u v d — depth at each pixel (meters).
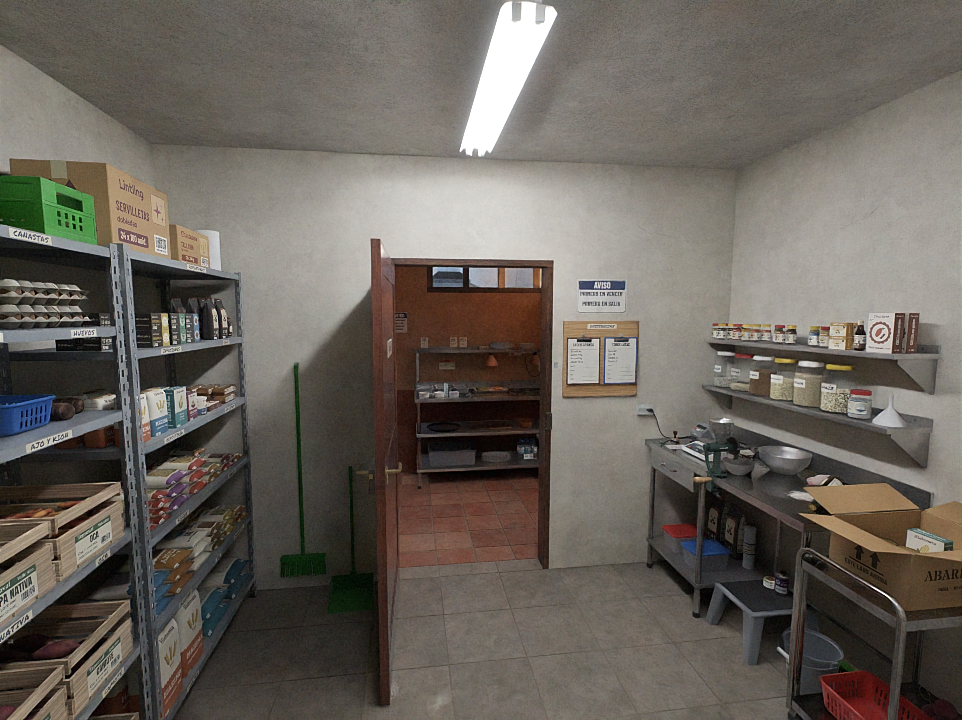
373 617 2.715
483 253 2.959
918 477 2.028
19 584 1.199
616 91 2.029
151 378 2.611
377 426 1.961
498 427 4.846
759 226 2.934
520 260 2.994
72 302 1.499
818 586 2.539
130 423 1.741
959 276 1.866
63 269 1.963
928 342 1.981
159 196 2.008
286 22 1.550
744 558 2.862
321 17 1.524
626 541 3.291
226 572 2.651
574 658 2.390
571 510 3.212
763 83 1.959
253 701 2.124
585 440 3.175
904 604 1.549
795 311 2.667
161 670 1.865
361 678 2.259
